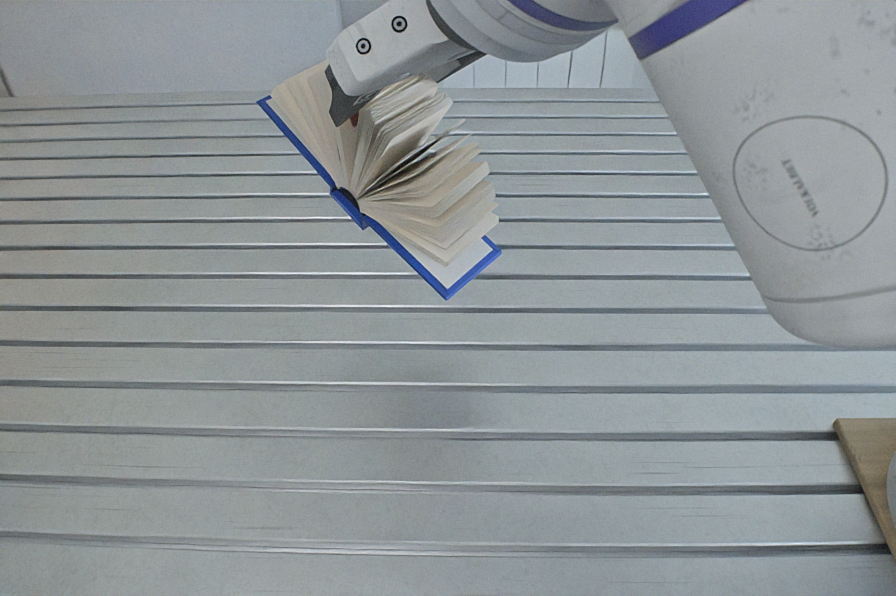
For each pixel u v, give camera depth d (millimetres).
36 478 499
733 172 195
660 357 572
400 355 579
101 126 902
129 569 438
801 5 157
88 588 428
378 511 469
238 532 458
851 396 536
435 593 425
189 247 704
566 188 766
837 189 174
